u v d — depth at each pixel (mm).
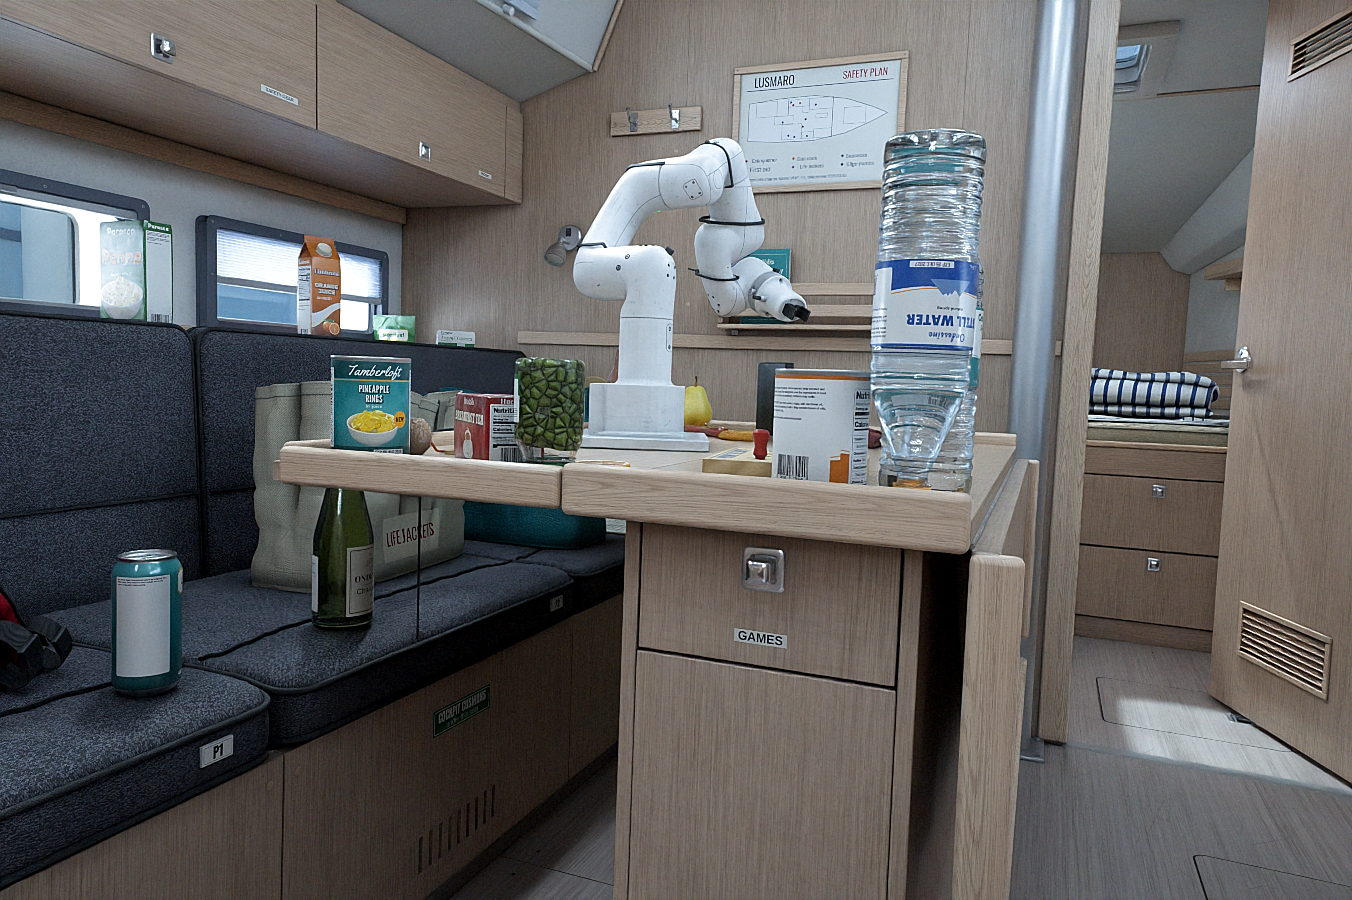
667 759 886
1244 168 3820
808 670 829
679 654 882
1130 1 2633
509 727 1592
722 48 2388
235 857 1059
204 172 2148
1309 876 1638
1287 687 2227
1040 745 2145
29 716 944
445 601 1462
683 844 885
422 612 1396
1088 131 2071
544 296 2622
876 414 2291
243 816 1065
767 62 2346
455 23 2140
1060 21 1989
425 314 2777
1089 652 2955
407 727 1331
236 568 1689
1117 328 4847
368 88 2031
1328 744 2083
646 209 1503
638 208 1494
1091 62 2062
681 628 873
